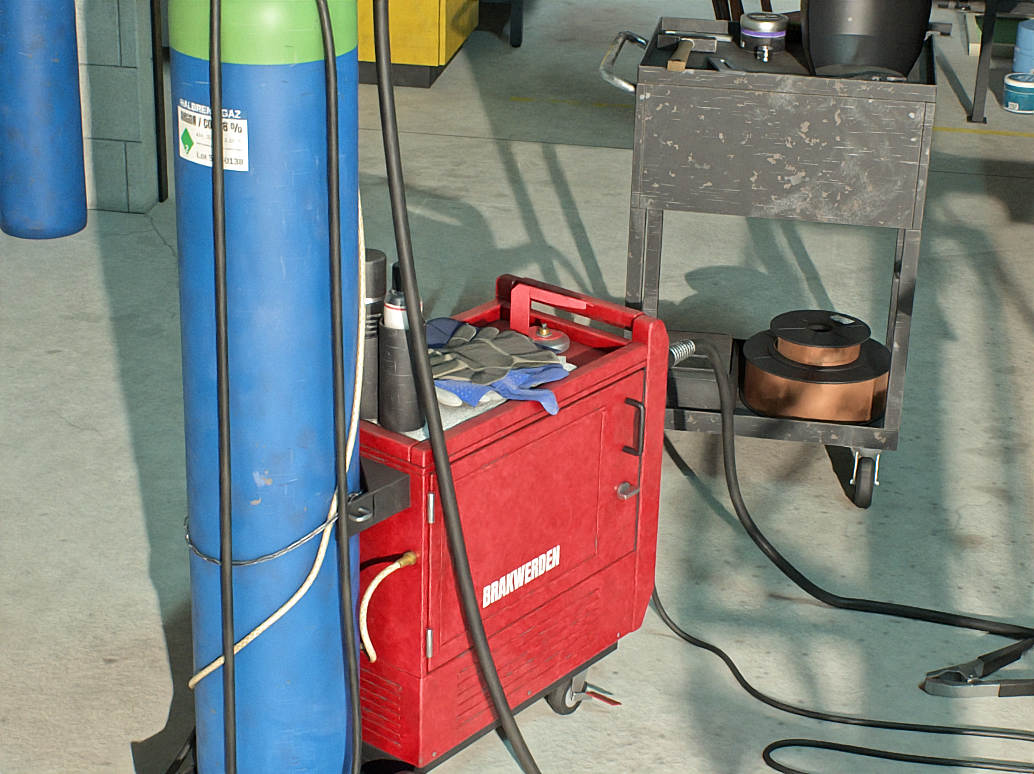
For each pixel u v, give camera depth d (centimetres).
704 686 342.7
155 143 559.9
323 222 253.4
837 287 519.7
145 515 394.2
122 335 477.5
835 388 403.7
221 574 271.0
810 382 402.7
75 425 431.1
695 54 398.0
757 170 382.7
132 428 430.5
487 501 290.8
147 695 335.6
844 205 382.4
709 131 381.4
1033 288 522.8
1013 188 599.5
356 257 262.2
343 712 283.5
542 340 316.5
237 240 251.4
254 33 241.2
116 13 536.7
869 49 394.0
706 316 498.8
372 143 624.2
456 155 615.2
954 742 329.3
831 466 422.6
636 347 312.6
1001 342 488.2
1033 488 415.7
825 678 346.1
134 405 441.3
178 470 412.7
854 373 406.6
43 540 383.9
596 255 537.0
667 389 409.0
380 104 259.9
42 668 342.4
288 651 274.1
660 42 400.1
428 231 550.9
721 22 413.8
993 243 554.1
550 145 627.3
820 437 401.0
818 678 346.0
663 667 347.9
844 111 375.7
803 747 326.7
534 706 335.6
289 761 280.7
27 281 508.1
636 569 328.8
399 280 275.0
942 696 341.8
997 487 415.7
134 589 367.7
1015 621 365.7
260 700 276.7
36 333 477.2
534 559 304.4
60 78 522.7
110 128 549.1
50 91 522.1
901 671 348.9
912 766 322.7
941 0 812.8
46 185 530.6
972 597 373.3
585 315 325.3
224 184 249.1
